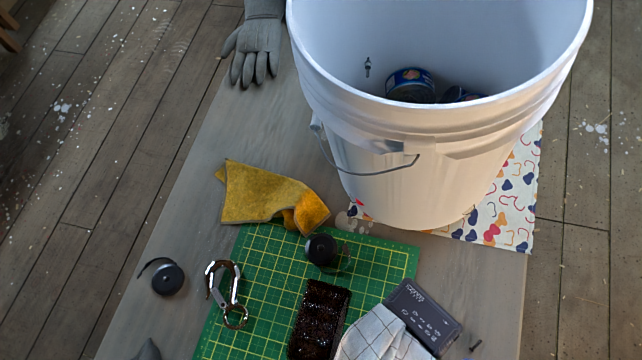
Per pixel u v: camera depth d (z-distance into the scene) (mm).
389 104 385
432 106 378
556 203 1464
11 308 1561
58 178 1791
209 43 2022
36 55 2146
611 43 1724
